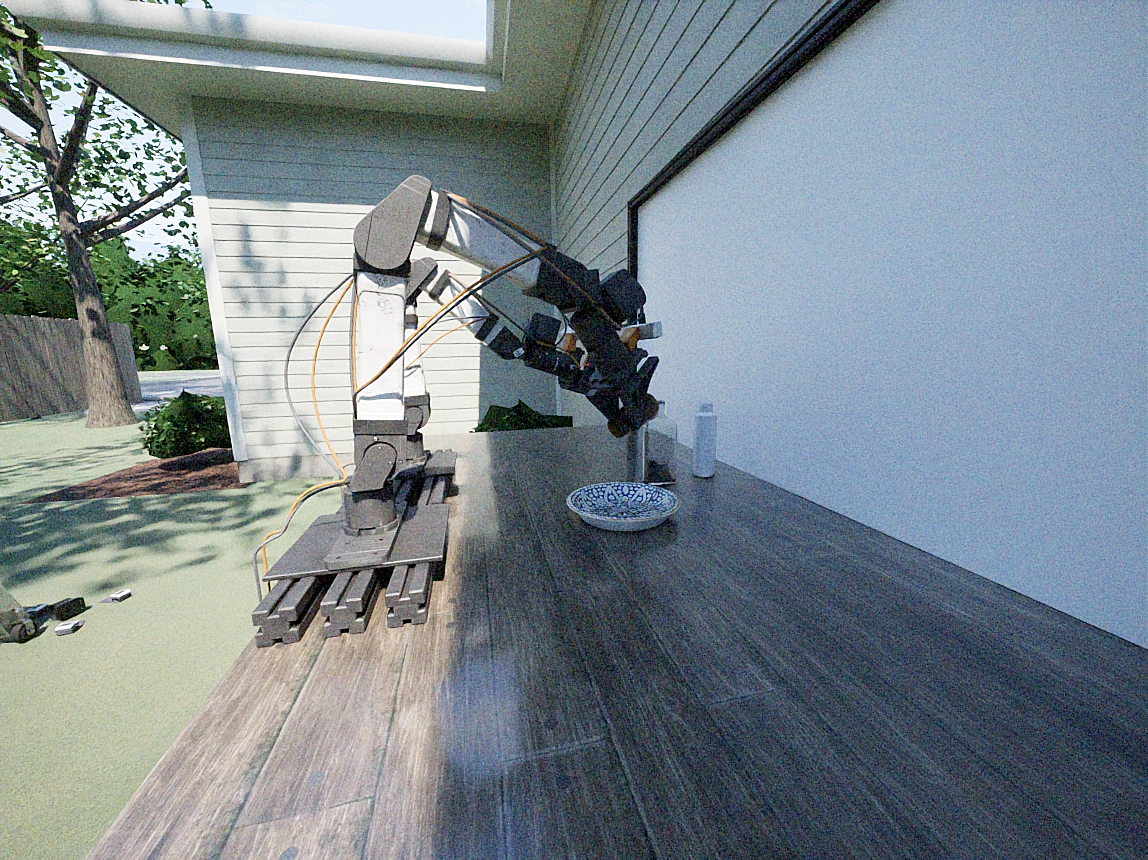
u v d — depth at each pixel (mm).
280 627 445
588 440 1423
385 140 3432
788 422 878
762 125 902
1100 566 446
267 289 3441
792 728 340
